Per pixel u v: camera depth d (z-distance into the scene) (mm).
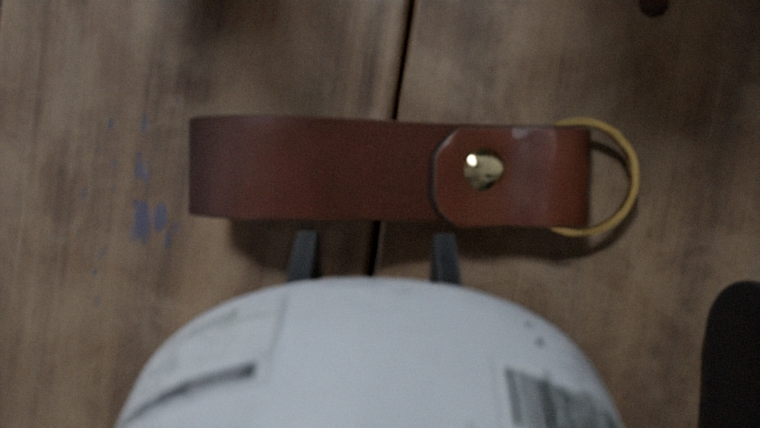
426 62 153
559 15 148
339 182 132
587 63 148
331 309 69
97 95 164
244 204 129
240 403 60
